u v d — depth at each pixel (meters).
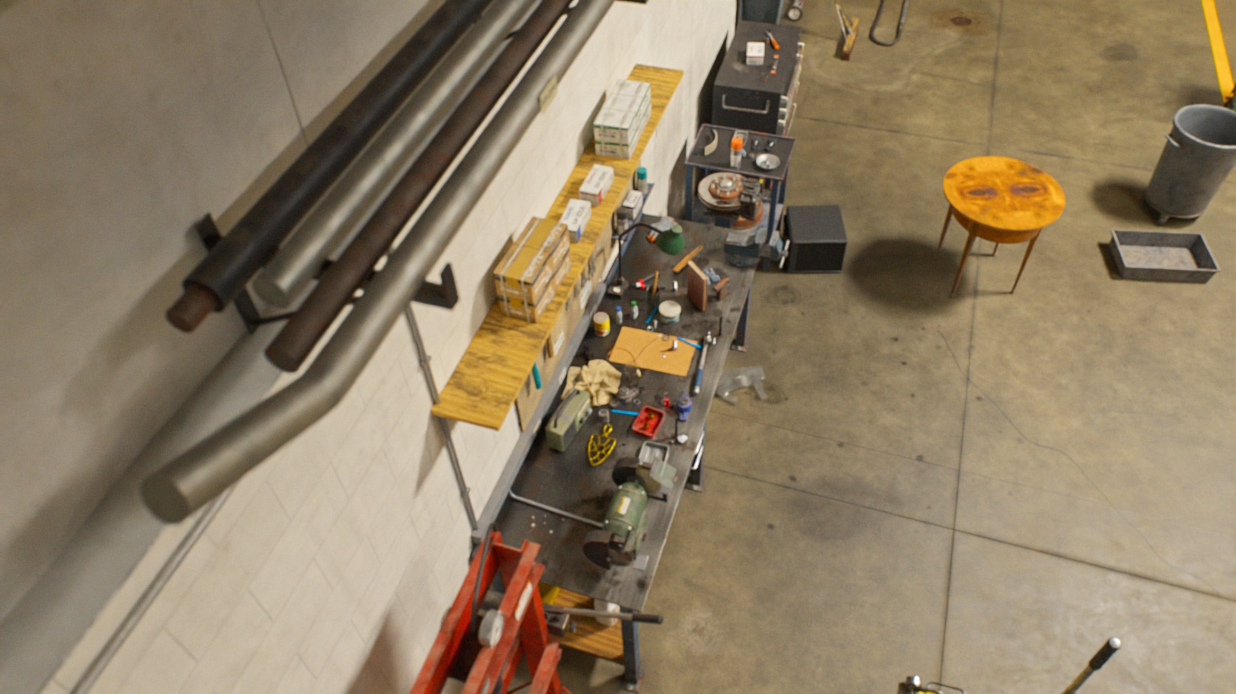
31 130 1.558
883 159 6.978
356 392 2.559
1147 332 5.651
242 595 2.233
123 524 1.901
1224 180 6.016
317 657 2.671
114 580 1.811
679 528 4.829
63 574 1.825
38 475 1.754
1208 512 4.768
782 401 5.391
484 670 2.659
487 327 3.311
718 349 4.501
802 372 5.540
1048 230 6.341
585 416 4.195
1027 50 7.978
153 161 1.837
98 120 1.684
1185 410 5.228
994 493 4.899
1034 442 5.117
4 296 1.581
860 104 7.505
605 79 4.127
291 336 1.706
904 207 6.575
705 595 4.559
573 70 3.698
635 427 4.184
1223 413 5.203
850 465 5.060
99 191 1.723
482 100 2.252
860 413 5.307
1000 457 5.057
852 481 4.988
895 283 6.039
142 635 1.911
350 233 2.526
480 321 3.319
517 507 3.918
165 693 2.026
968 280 6.031
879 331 5.747
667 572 4.655
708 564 4.677
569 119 3.777
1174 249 6.150
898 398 5.372
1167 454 5.027
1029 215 5.356
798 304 5.941
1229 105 7.190
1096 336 5.645
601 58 4.008
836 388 5.443
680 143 5.935
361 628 2.913
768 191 6.627
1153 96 7.415
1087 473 4.963
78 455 1.845
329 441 2.474
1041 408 5.279
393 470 2.891
